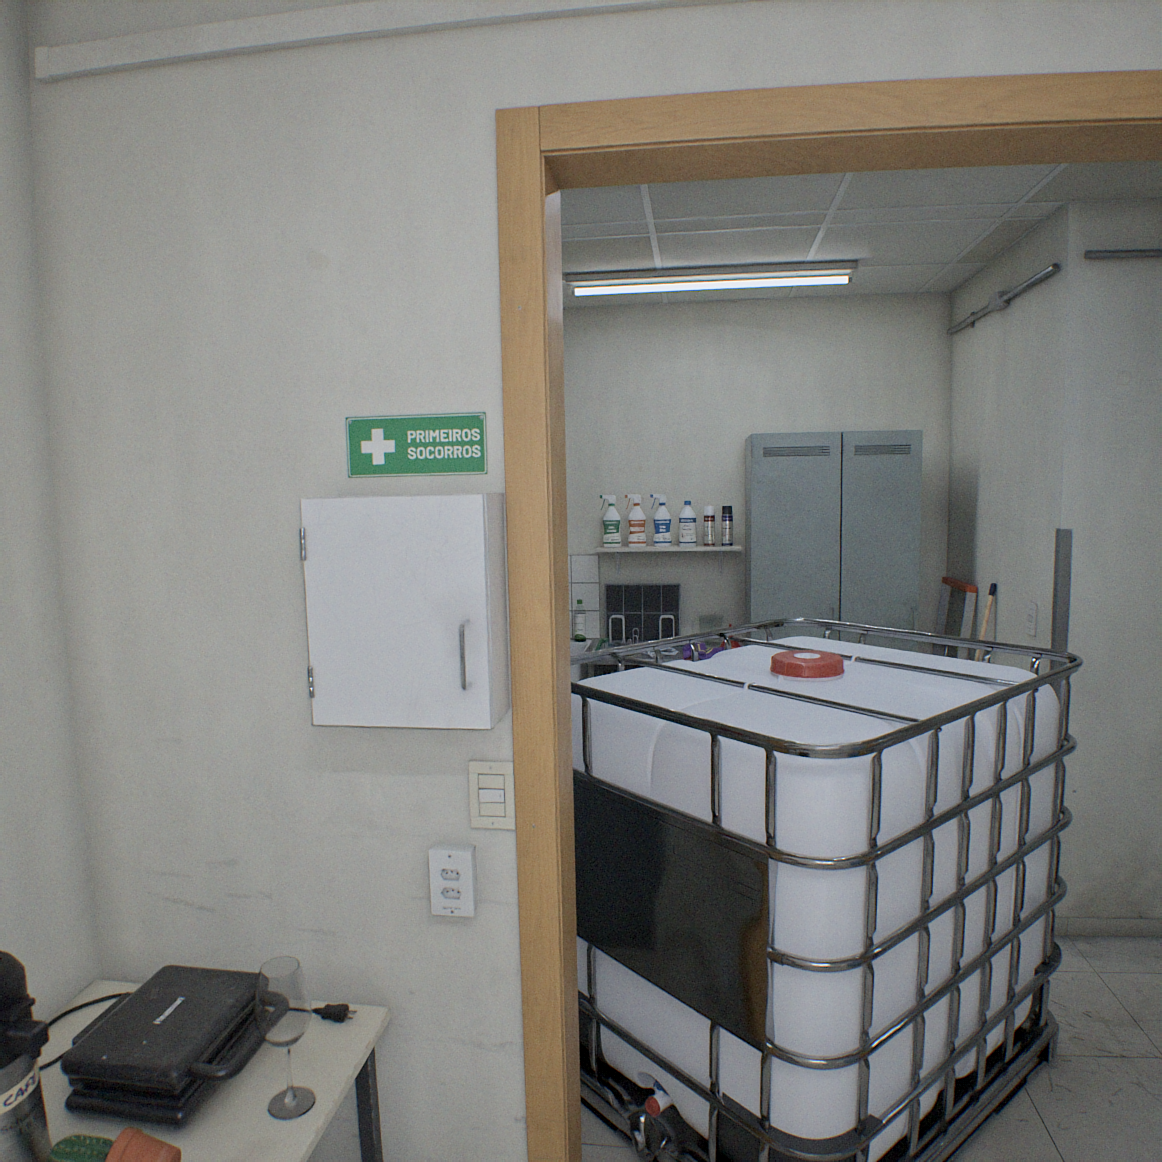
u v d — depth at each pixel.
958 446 3.974
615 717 2.032
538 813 1.396
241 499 1.418
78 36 1.366
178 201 1.374
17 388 1.381
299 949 1.502
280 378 1.384
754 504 3.792
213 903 1.516
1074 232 2.717
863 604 3.776
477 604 1.246
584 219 2.880
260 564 1.426
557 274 1.403
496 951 1.448
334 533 1.265
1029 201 2.712
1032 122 1.177
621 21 1.246
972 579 3.784
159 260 1.390
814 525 3.766
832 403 4.176
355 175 1.329
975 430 3.721
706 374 4.244
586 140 1.262
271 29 1.300
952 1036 1.900
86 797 1.528
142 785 1.508
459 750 1.415
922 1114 1.891
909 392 4.119
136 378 1.420
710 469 4.295
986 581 3.595
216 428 1.410
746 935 1.662
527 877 1.411
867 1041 1.648
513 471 1.336
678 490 4.330
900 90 1.193
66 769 1.491
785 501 3.772
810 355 4.164
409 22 1.270
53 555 1.466
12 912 1.357
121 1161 1.012
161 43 1.327
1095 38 1.158
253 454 1.406
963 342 3.870
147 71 1.356
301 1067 1.304
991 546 3.529
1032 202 2.714
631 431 4.328
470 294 1.325
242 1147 1.133
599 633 4.463
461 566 1.243
